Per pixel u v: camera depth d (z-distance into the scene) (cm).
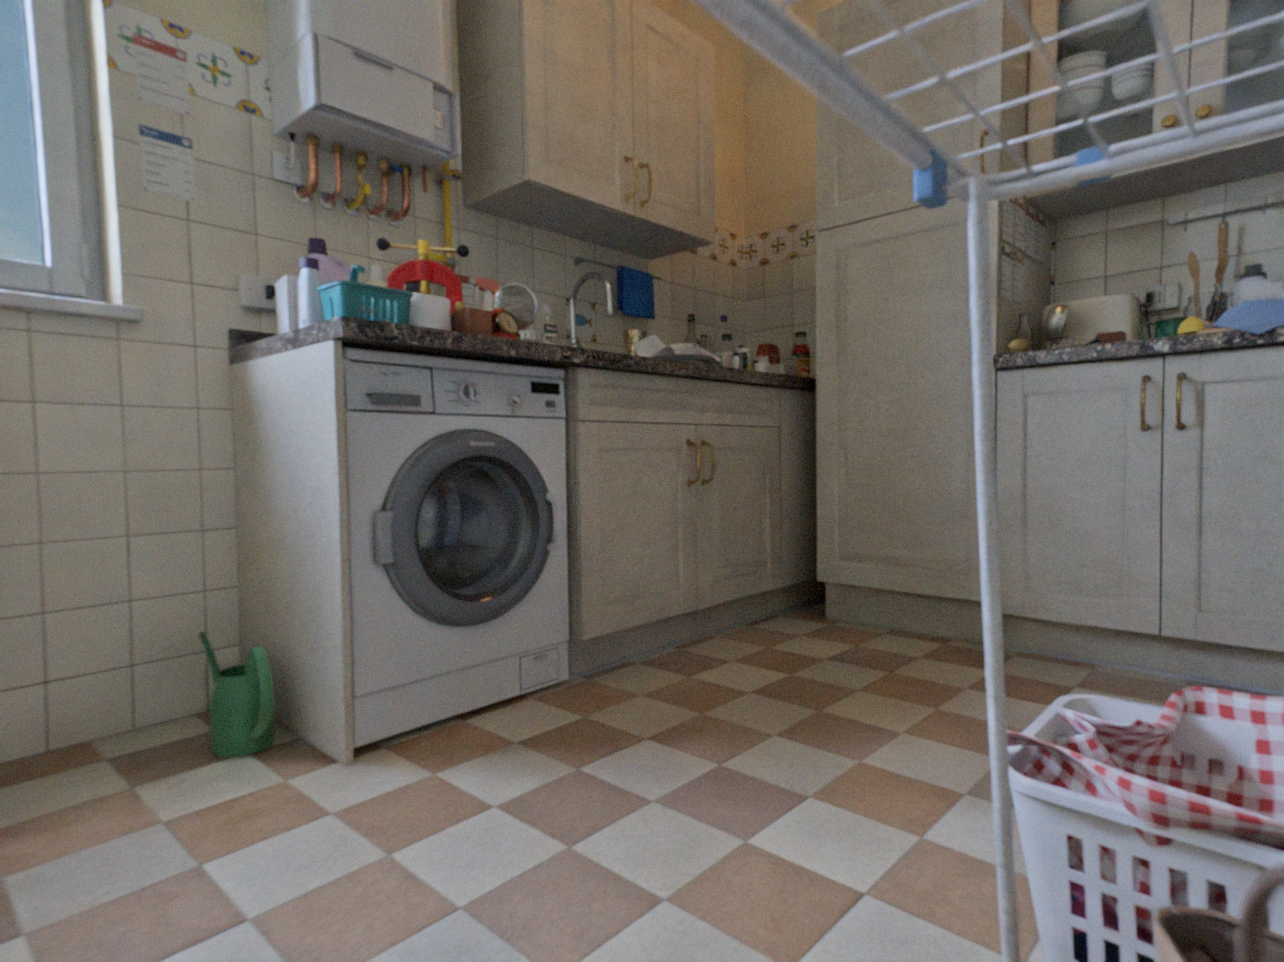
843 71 51.2
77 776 146.8
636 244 275.4
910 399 236.7
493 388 175.0
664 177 253.4
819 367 258.3
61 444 160.0
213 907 103.0
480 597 169.5
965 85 222.6
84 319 162.6
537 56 211.6
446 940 94.5
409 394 158.6
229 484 183.8
